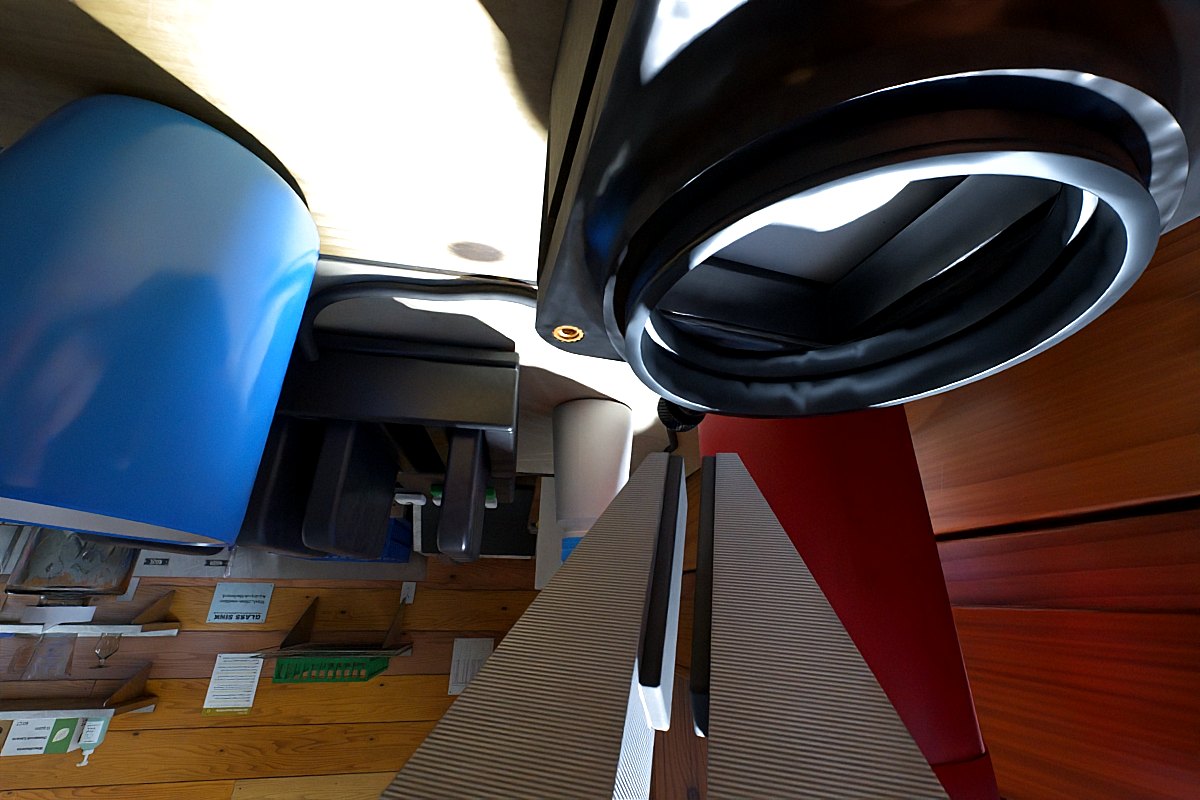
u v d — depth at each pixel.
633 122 0.057
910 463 0.154
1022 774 0.172
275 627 2.518
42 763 2.167
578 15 0.082
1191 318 0.143
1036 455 0.183
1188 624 0.133
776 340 0.105
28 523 0.142
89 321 0.101
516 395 0.246
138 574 2.482
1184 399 0.143
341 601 2.618
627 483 0.064
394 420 0.228
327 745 2.384
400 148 0.144
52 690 2.262
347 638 2.561
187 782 2.237
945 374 0.090
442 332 0.245
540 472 0.521
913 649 0.128
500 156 0.146
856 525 0.139
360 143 0.143
